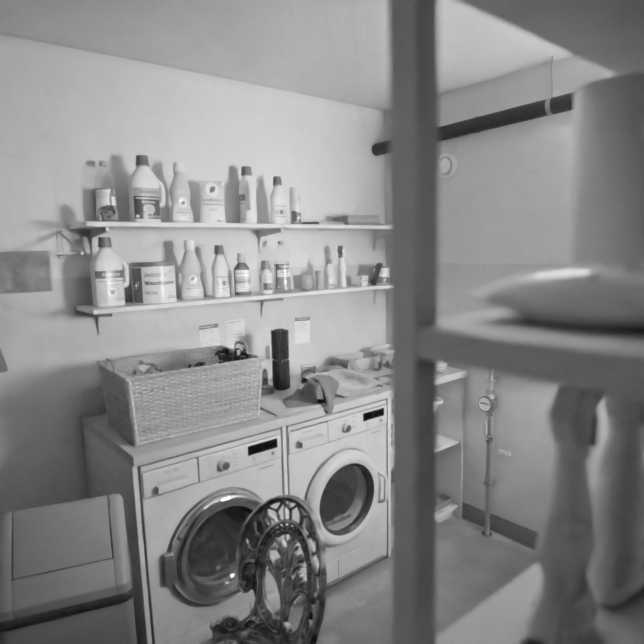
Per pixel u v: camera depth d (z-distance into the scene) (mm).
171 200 2375
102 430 2124
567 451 515
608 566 593
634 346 346
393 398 483
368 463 2543
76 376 2300
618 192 527
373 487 2596
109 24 1957
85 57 2204
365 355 3255
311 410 2332
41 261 1900
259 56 2330
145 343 2482
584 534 517
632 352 327
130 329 2432
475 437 3037
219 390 2105
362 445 2574
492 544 2872
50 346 2223
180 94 2478
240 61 2385
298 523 1554
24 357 2164
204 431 2087
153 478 1907
